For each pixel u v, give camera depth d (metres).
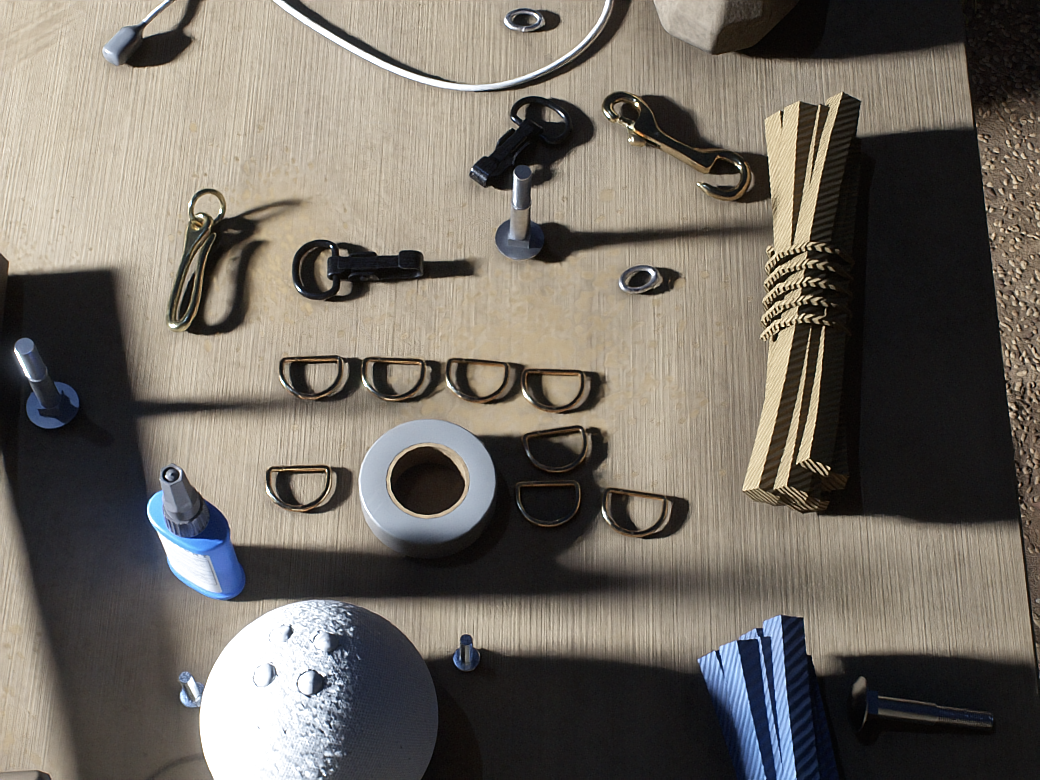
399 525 0.814
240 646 0.730
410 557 0.828
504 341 0.880
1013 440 1.754
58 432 0.851
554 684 0.803
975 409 0.871
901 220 0.917
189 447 0.850
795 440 0.814
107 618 0.811
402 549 0.822
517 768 0.786
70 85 0.940
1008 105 1.932
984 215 0.921
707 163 0.921
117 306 0.882
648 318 0.888
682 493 0.847
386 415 0.860
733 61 0.959
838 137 0.889
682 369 0.876
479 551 0.831
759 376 0.875
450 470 0.848
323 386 0.866
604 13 0.965
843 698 0.804
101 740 0.786
